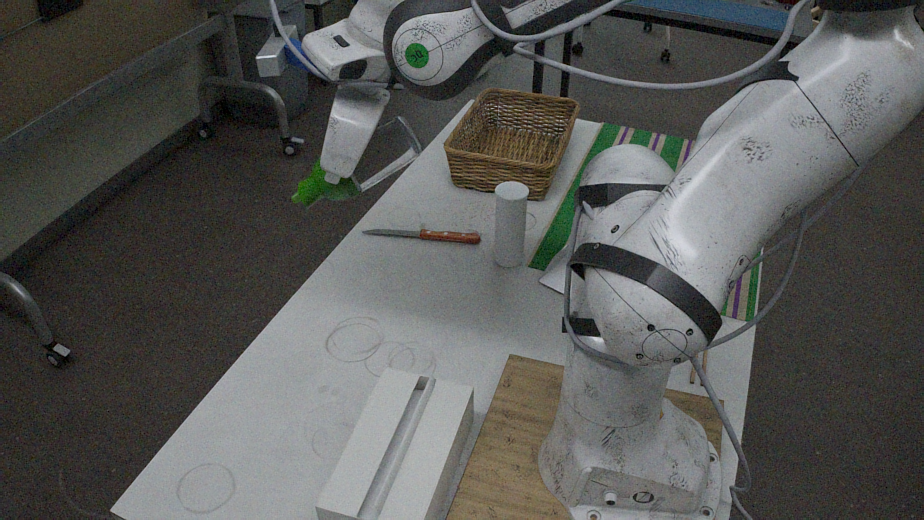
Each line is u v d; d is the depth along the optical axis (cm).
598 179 65.7
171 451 86.8
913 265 237.0
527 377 95.8
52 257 237.2
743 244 54.9
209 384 192.6
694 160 55.6
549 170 127.5
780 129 51.7
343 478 76.6
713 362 100.2
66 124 238.0
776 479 168.2
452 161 131.7
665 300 52.7
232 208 261.4
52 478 164.8
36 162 229.2
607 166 66.2
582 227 64.5
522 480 82.8
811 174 52.3
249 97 307.0
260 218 256.3
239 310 217.0
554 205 131.7
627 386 67.7
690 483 74.7
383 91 82.8
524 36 57.9
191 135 304.6
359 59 72.9
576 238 68.9
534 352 101.9
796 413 185.0
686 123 318.6
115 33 229.4
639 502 77.3
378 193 269.5
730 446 88.3
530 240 123.1
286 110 310.7
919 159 299.7
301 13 298.5
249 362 99.7
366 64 73.8
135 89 266.6
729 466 85.8
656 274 53.0
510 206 109.6
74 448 172.8
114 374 194.3
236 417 91.7
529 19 59.7
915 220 259.9
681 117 323.3
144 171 282.1
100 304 218.0
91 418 181.1
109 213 259.1
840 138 50.3
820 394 190.2
